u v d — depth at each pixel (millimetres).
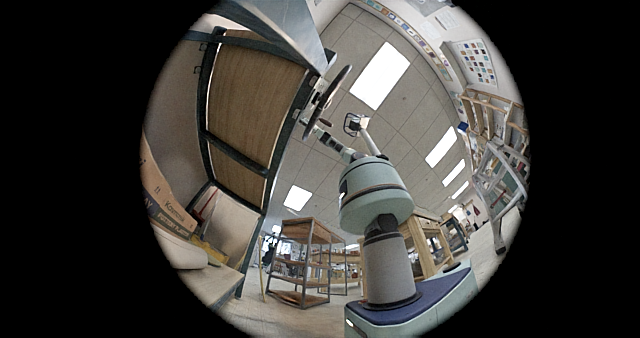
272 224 4474
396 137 2029
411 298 100
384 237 292
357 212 366
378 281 185
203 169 532
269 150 496
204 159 474
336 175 2559
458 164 2391
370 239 326
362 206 346
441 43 513
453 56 553
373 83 1519
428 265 389
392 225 336
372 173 440
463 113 1316
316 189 2829
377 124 1906
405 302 94
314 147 2181
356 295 802
